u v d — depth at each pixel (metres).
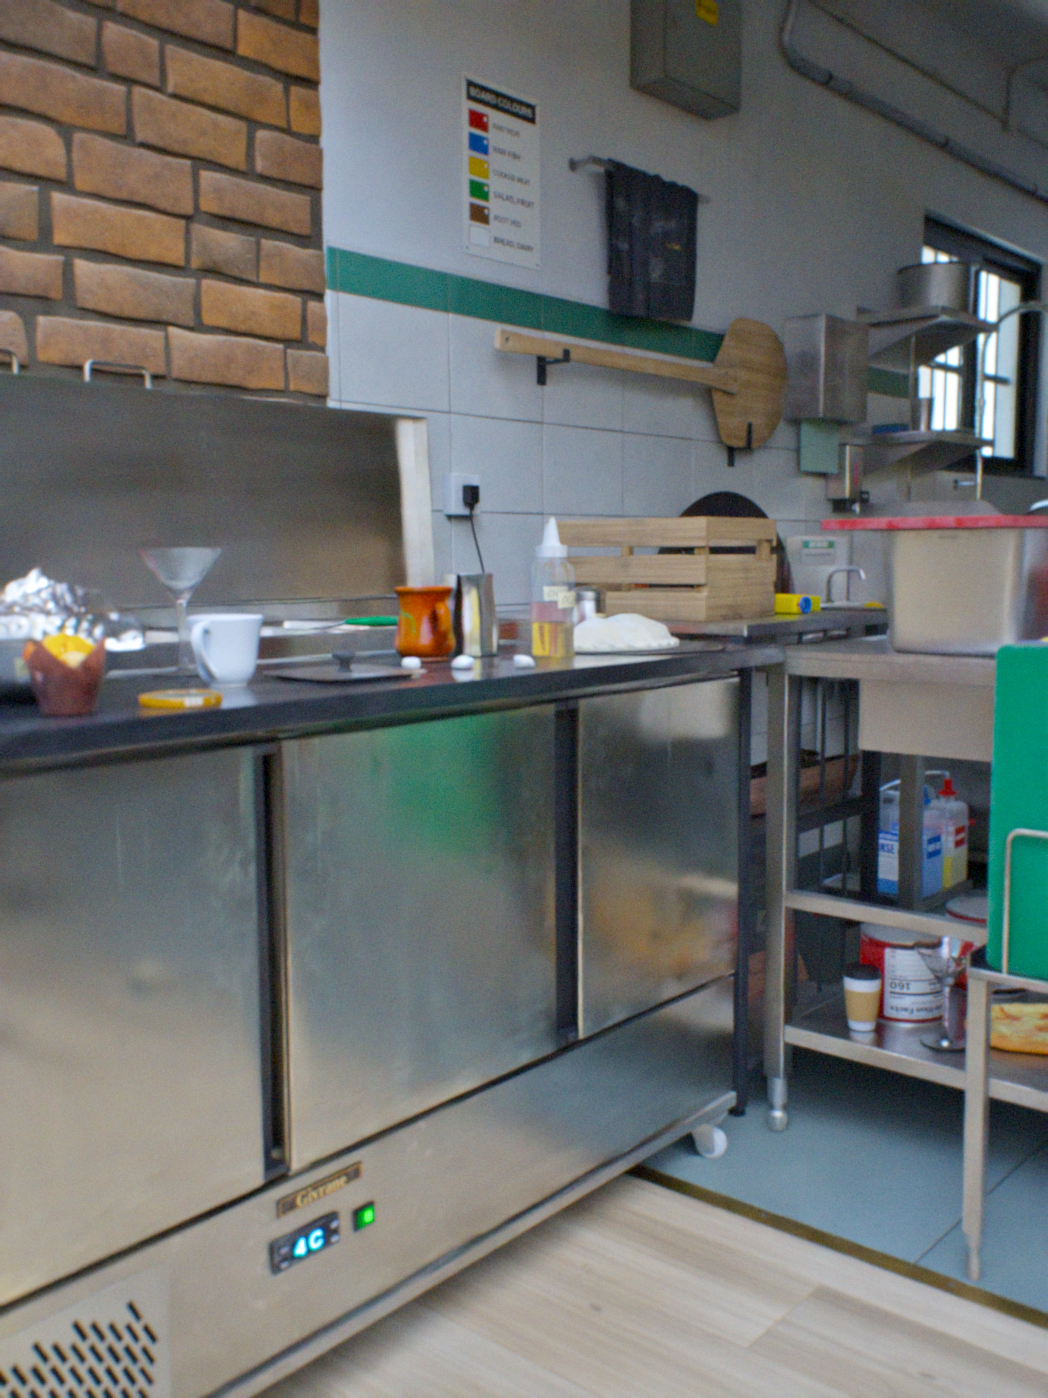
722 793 2.196
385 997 1.635
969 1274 1.903
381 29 2.592
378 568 2.617
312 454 2.487
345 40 2.526
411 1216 1.728
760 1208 2.107
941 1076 2.168
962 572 2.090
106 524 2.163
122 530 2.186
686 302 3.296
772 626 2.413
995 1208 2.112
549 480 3.051
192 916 1.410
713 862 2.189
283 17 2.420
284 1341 1.577
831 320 3.738
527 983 1.843
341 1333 1.633
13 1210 1.278
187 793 1.395
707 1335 1.774
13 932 1.258
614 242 3.060
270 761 1.506
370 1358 1.729
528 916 1.834
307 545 2.480
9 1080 1.265
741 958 2.414
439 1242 1.772
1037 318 5.363
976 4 4.315
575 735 1.905
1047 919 1.800
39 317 2.098
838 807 2.680
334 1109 1.583
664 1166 2.254
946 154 4.528
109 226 2.174
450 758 1.695
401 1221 1.714
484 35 2.807
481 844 1.751
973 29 4.519
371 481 2.600
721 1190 2.170
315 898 1.538
